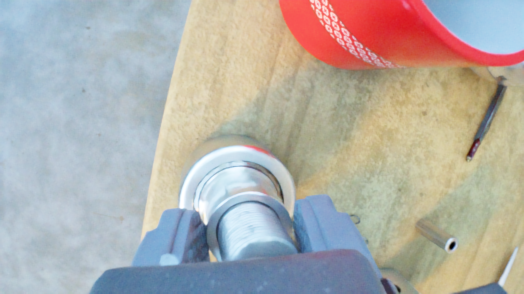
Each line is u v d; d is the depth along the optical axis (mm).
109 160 990
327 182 181
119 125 974
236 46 156
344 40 118
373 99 176
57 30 870
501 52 87
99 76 929
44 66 884
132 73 949
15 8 823
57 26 867
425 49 86
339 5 101
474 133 196
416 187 195
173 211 99
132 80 953
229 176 132
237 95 161
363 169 184
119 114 967
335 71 168
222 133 163
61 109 924
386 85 176
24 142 917
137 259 78
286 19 152
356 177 184
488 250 224
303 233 92
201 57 153
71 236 1012
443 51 81
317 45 143
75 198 990
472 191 206
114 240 1047
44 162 945
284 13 150
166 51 956
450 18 135
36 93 896
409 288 180
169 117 157
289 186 142
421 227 194
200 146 156
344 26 108
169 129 158
